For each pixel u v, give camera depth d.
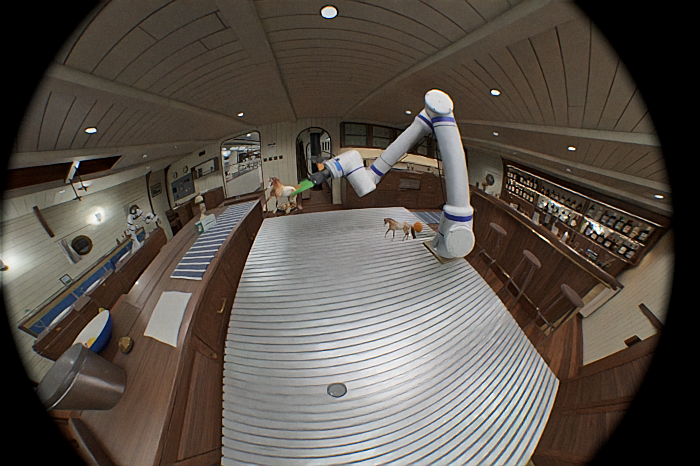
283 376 0.329
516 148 0.823
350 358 0.402
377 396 0.268
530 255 0.687
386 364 0.369
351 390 0.304
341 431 0.163
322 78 0.869
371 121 2.880
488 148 1.848
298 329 0.509
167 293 0.386
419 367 0.338
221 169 2.821
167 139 0.779
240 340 0.417
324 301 0.614
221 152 2.592
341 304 0.600
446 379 0.252
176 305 0.355
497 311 0.398
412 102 1.270
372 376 0.344
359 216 1.304
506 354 0.198
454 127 0.362
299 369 0.369
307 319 0.539
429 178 3.232
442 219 0.748
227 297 0.701
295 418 0.196
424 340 0.419
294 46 0.321
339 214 1.338
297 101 1.509
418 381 0.284
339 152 3.227
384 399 0.260
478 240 1.966
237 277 0.874
